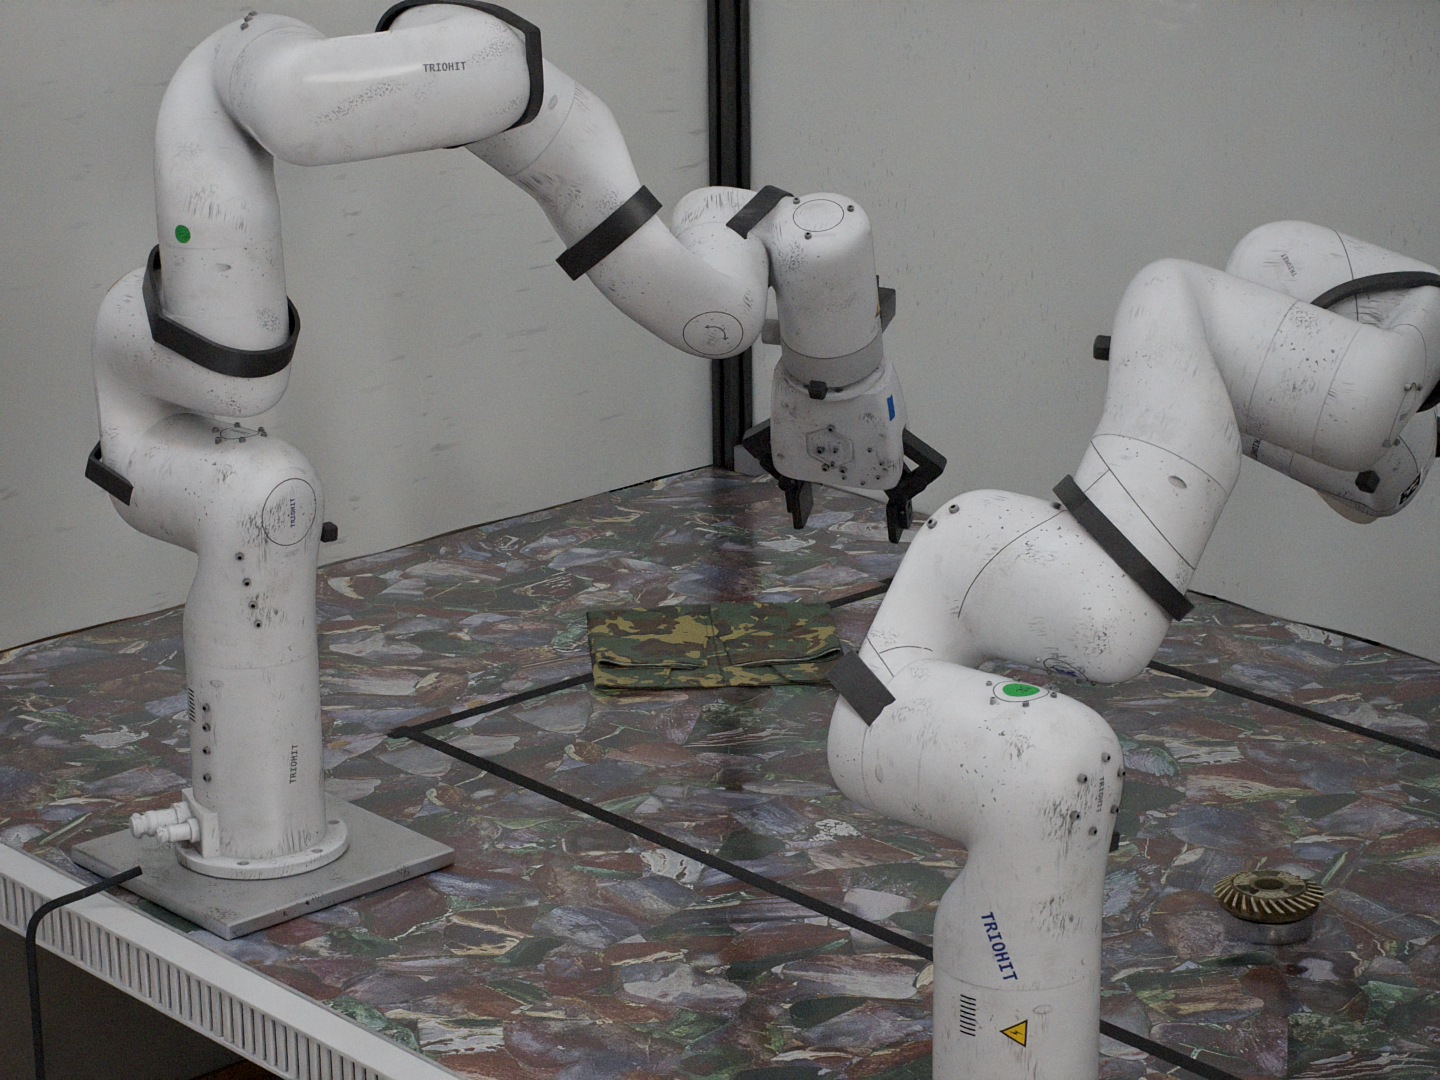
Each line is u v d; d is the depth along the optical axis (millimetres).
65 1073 3723
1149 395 1966
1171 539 1945
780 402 2623
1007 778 1897
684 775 2722
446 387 3306
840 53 3342
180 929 2447
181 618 3104
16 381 2982
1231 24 2981
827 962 2382
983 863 1918
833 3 3335
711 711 2860
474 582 3194
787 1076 2215
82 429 3037
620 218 2439
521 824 2628
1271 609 3077
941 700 1943
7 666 2986
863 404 2598
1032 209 3200
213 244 2375
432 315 3275
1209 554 3127
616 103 3370
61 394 3015
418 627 3073
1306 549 3039
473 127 2349
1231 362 2021
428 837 2605
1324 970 2361
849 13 3321
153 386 2449
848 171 3367
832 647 2957
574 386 3409
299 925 2452
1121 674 1946
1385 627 2997
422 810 2658
